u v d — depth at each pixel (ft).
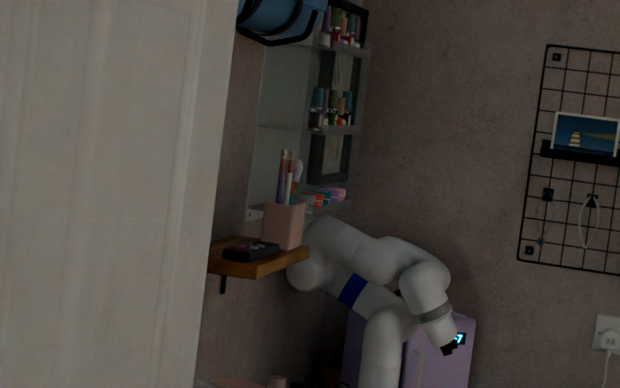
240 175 7.639
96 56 4.041
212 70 5.031
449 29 10.110
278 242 7.237
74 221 4.068
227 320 7.807
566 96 9.933
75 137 3.946
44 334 3.934
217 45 5.045
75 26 3.838
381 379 8.505
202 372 7.459
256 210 8.037
